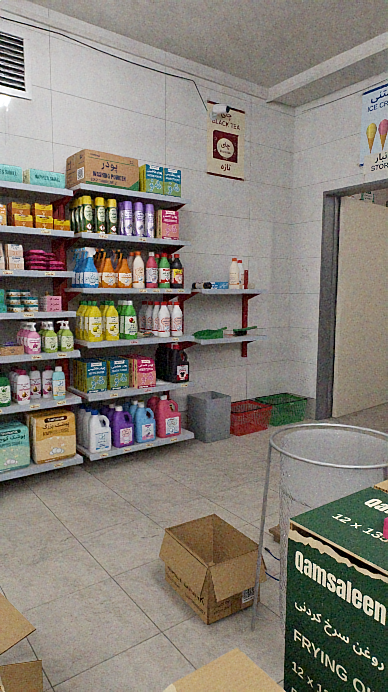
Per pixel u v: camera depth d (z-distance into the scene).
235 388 4.344
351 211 4.405
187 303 3.926
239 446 3.719
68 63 3.151
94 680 1.477
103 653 1.588
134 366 3.297
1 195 2.943
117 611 1.797
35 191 2.821
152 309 3.509
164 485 2.965
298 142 4.438
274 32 3.311
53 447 2.948
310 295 4.444
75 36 3.161
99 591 1.916
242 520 2.516
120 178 3.098
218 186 3.999
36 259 2.844
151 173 3.264
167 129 3.651
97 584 1.962
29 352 2.810
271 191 4.371
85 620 1.747
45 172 2.817
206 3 2.981
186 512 2.604
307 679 0.664
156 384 3.433
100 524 2.467
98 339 3.059
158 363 3.618
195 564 1.754
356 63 3.581
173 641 1.643
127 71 3.408
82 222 3.001
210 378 4.153
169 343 3.566
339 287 4.423
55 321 3.243
